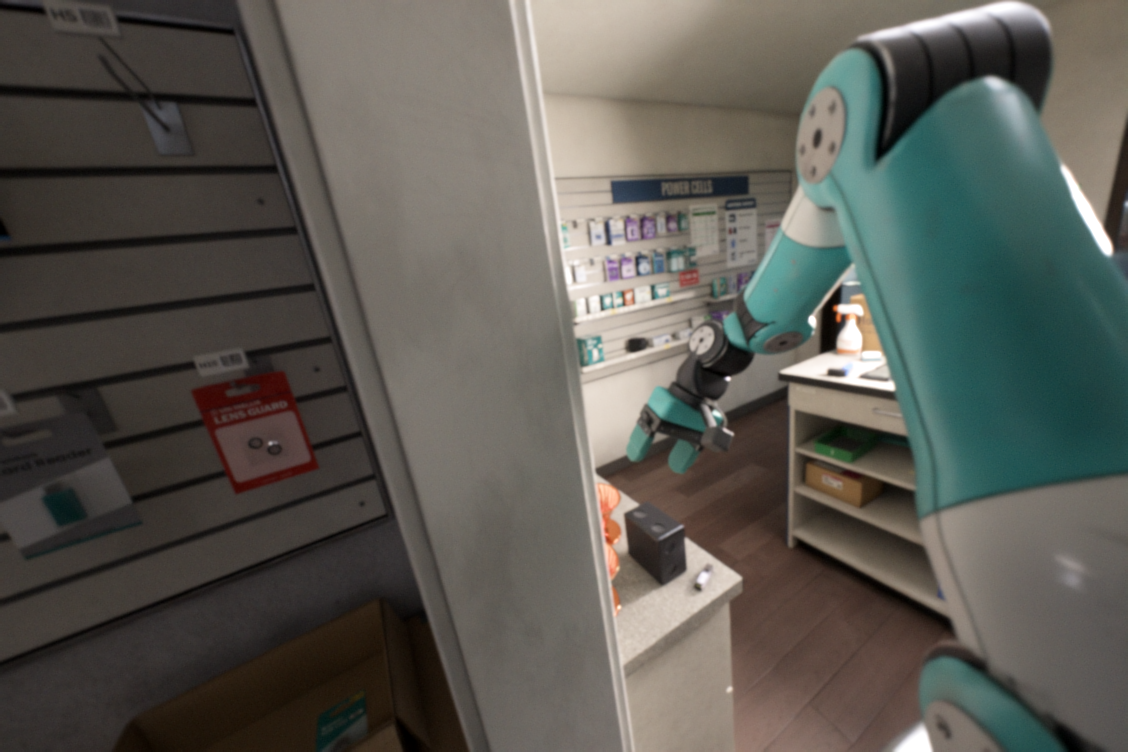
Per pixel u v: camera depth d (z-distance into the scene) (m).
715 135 2.624
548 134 2.063
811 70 2.247
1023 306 0.159
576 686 0.329
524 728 0.309
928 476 0.184
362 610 0.588
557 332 0.262
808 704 1.188
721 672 0.685
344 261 0.201
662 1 1.440
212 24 0.427
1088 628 0.133
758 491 2.249
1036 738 0.143
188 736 0.499
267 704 0.540
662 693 0.610
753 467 2.499
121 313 0.439
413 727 0.443
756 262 3.021
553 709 0.321
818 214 0.278
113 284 0.426
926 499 0.184
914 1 1.703
